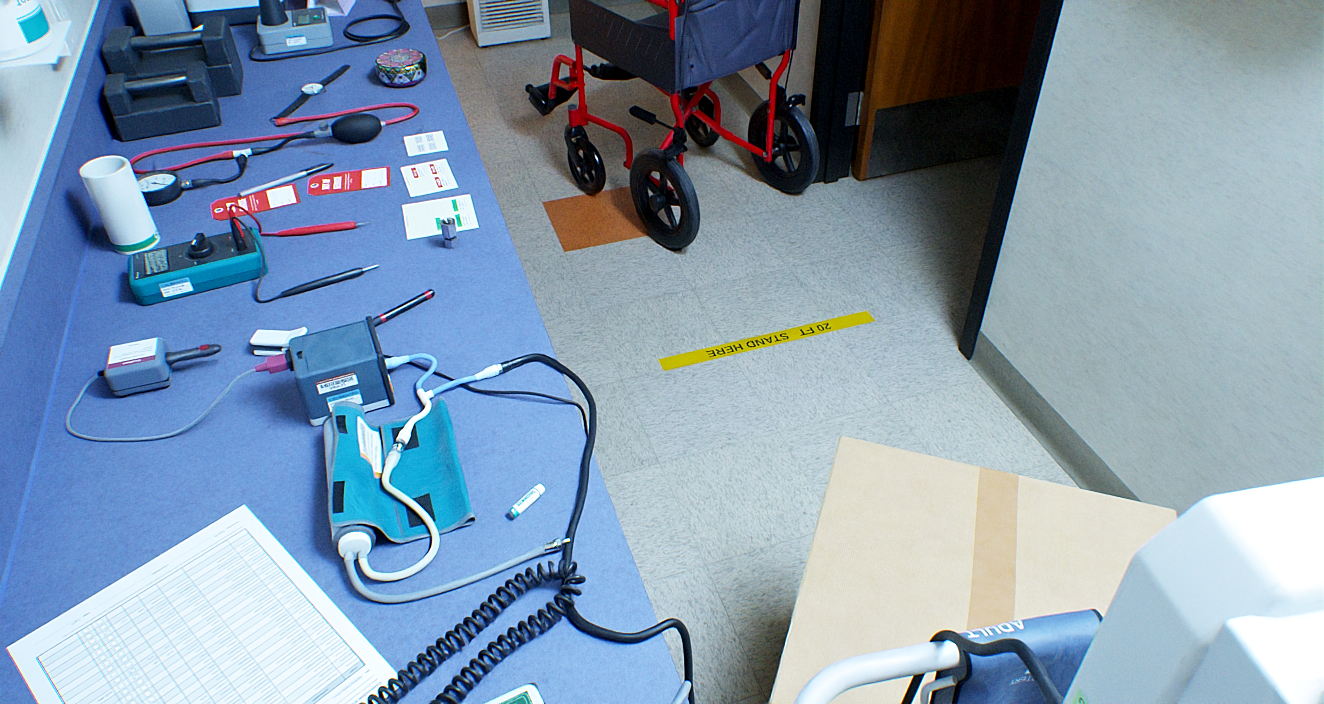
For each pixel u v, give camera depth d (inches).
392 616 32.82
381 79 65.21
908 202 121.45
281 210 53.27
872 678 27.93
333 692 30.59
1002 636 28.49
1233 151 62.39
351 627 32.45
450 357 43.46
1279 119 58.78
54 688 30.73
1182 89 65.22
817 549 53.68
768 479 85.12
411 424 39.54
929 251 112.91
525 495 36.57
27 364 39.91
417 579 34.01
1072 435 84.38
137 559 34.69
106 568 34.38
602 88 147.55
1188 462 71.97
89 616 32.80
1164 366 72.23
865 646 48.89
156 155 58.20
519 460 38.51
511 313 45.98
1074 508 55.96
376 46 71.14
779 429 89.98
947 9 113.51
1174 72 65.56
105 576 34.11
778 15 106.04
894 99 118.83
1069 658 28.65
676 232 109.97
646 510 82.36
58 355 43.41
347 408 38.34
